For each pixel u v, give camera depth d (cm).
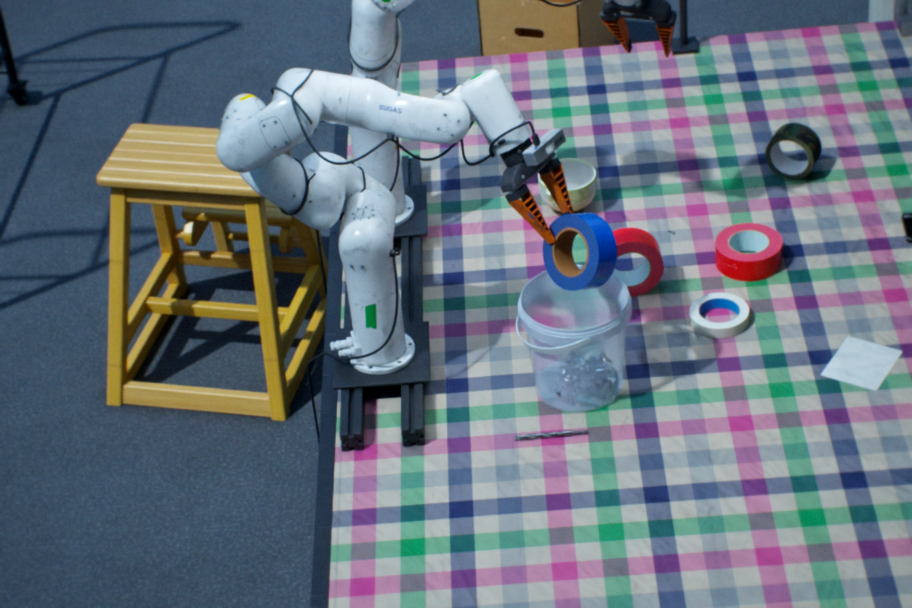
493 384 381.5
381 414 377.1
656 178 432.1
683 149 440.2
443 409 376.8
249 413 516.2
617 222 420.3
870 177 425.9
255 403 514.9
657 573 338.7
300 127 344.6
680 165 435.3
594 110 455.8
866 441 360.7
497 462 363.9
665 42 389.2
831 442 361.2
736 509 349.4
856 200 419.7
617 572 339.6
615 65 470.6
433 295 405.3
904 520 344.3
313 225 363.3
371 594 340.1
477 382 382.3
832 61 464.0
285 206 361.0
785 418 367.3
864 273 399.7
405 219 418.0
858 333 385.0
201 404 518.8
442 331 395.7
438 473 362.8
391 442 370.6
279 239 534.9
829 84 456.3
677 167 434.8
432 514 354.4
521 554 344.8
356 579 343.2
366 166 410.4
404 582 341.7
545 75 469.6
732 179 429.5
